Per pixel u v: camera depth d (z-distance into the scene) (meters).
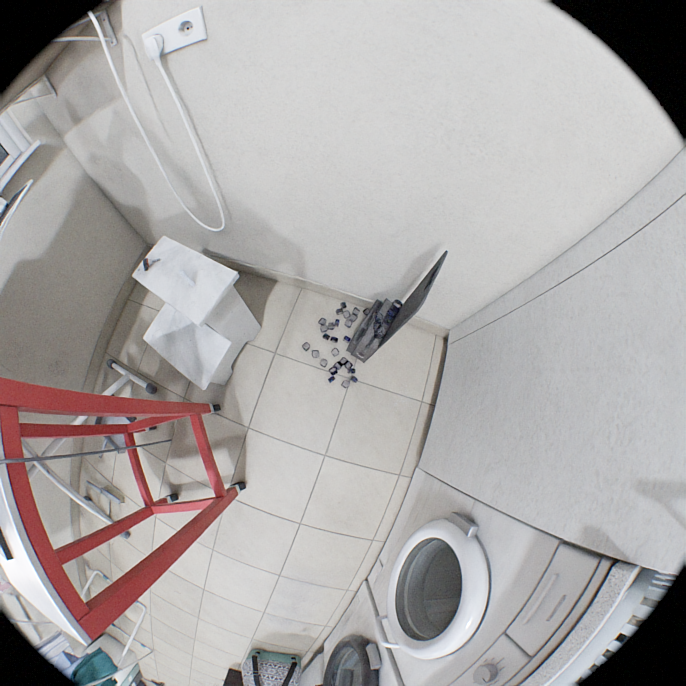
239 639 0.567
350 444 0.888
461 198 0.369
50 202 0.319
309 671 0.418
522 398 0.406
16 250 0.252
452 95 0.175
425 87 0.180
